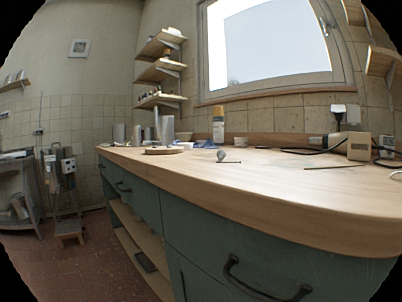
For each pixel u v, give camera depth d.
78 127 1.650
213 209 0.215
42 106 1.251
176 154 0.511
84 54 1.495
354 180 0.169
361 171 0.208
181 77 1.243
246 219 0.176
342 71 0.476
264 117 0.782
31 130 1.176
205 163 0.347
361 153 0.289
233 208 0.189
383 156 0.302
